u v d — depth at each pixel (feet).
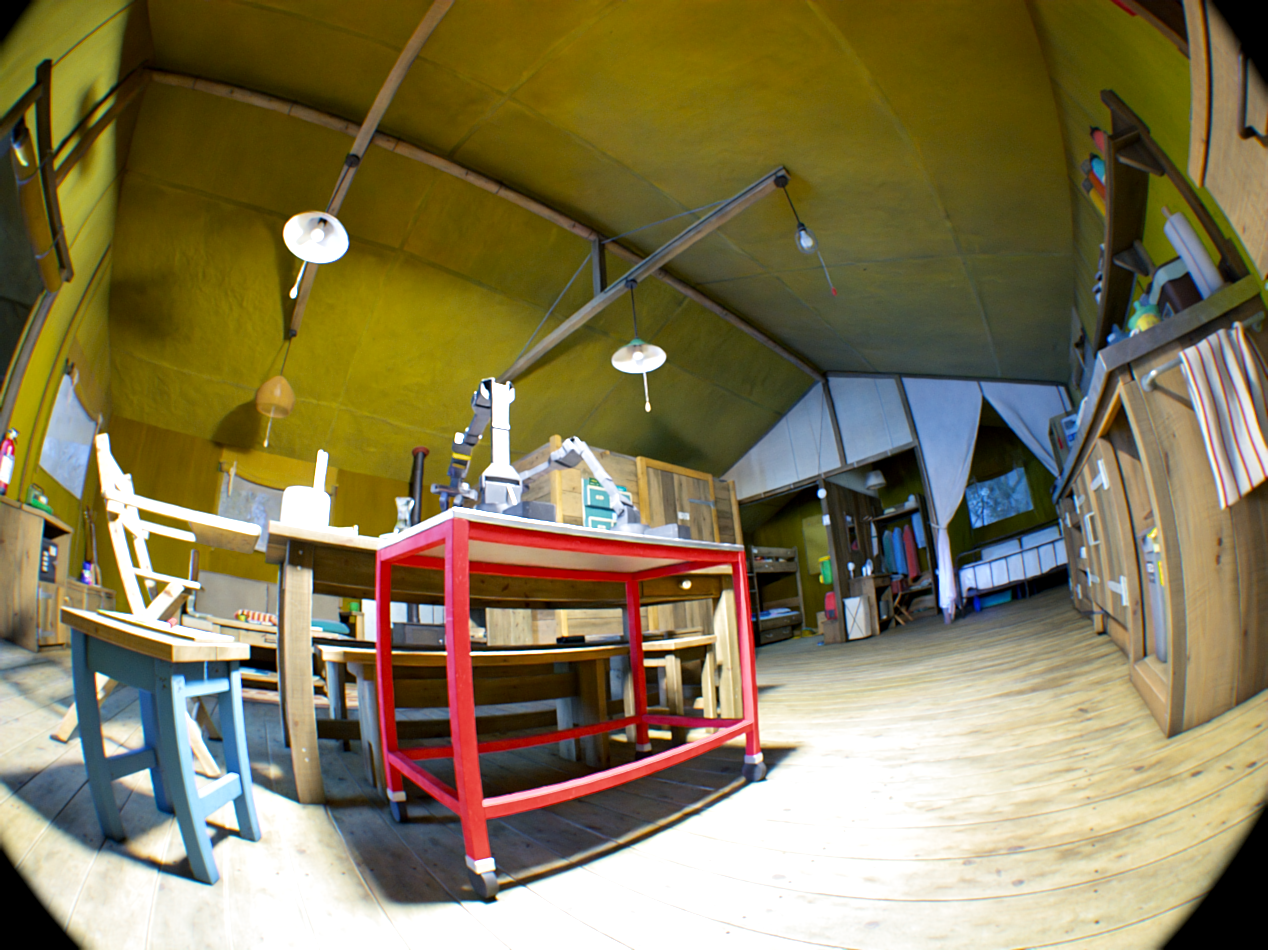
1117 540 2.865
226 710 1.986
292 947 0.794
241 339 9.764
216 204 7.099
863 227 8.483
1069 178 4.280
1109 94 1.653
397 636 12.496
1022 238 6.457
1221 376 1.124
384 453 14.788
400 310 11.442
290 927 0.942
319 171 7.943
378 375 12.592
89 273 5.232
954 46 3.381
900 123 5.248
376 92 6.687
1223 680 0.764
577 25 5.030
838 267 10.682
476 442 4.759
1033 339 9.905
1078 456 4.409
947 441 14.899
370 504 14.972
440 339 12.491
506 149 8.690
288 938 0.848
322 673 8.822
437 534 2.717
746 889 1.783
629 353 9.601
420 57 5.707
